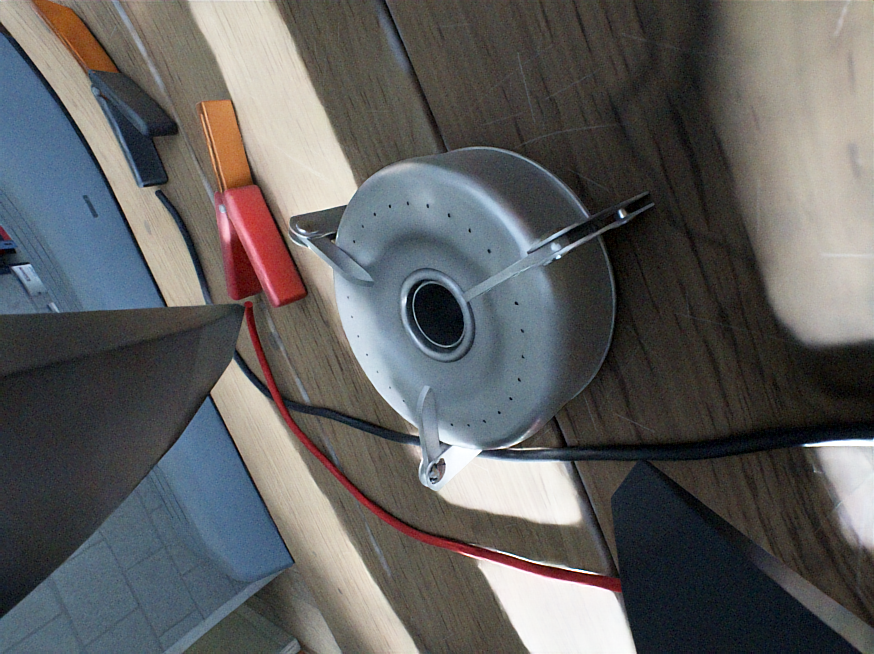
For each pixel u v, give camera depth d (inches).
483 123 5.02
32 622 95.78
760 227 3.73
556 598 7.16
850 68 3.21
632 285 4.61
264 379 11.38
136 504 107.85
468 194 3.84
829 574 4.42
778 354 3.97
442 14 4.86
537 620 7.69
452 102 5.18
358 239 4.96
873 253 3.40
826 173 3.39
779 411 4.13
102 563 101.98
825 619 1.98
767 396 4.15
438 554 9.00
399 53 5.46
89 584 100.31
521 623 8.03
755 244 3.80
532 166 4.39
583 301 3.95
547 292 3.71
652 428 5.03
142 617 104.82
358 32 5.68
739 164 3.67
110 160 12.99
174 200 11.06
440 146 5.60
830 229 3.47
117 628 102.12
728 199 3.81
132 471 2.18
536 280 3.71
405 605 10.96
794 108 3.37
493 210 3.75
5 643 94.24
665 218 4.18
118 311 2.01
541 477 6.42
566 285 3.77
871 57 3.17
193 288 12.26
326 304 8.38
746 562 2.22
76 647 98.57
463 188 3.86
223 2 7.18
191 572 112.48
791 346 3.89
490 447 4.84
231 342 2.82
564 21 4.12
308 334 9.20
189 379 2.35
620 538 3.07
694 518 2.55
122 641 102.38
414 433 8.05
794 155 3.45
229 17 7.22
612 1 3.83
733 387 4.32
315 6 5.98
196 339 2.24
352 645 14.63
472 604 8.87
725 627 2.23
